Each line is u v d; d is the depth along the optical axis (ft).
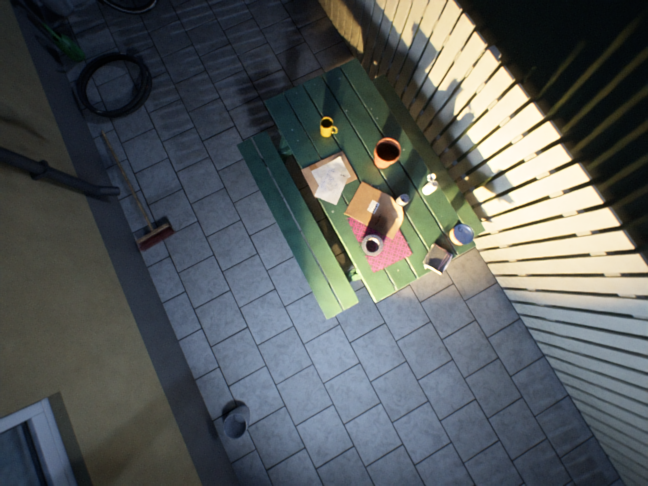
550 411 6.480
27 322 3.689
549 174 4.294
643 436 4.958
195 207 7.318
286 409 6.472
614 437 5.668
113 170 7.492
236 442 6.336
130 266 6.409
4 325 3.415
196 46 8.195
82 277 4.942
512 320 6.846
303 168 5.019
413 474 6.241
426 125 6.440
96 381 4.204
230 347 6.705
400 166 5.034
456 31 4.498
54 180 5.285
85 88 7.901
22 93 5.823
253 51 8.170
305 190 7.415
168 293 6.922
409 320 6.834
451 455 6.308
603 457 6.310
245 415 6.009
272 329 6.782
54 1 7.871
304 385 6.559
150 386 5.173
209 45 8.204
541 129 4.002
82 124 7.488
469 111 5.067
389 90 6.376
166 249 7.119
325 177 4.973
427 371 6.627
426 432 6.391
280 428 6.395
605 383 5.201
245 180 7.457
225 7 8.442
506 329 6.805
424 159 6.078
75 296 4.607
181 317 6.819
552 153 4.025
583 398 5.986
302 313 6.851
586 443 6.360
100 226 6.104
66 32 8.257
